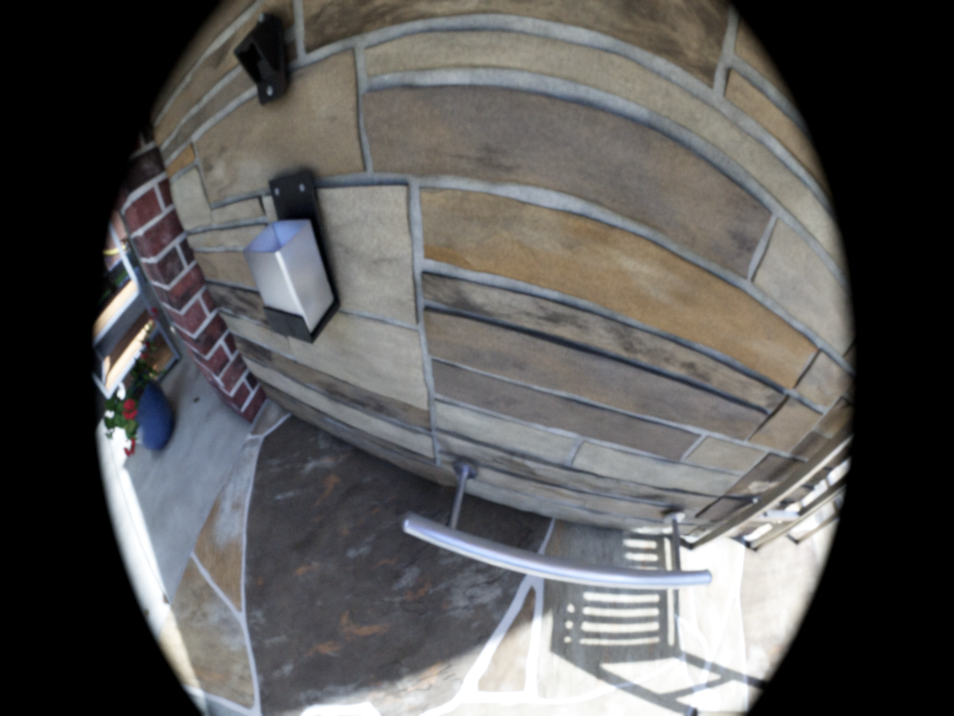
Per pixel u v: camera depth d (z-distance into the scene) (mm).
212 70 152
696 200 165
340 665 407
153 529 405
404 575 564
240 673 307
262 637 387
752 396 250
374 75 181
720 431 316
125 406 375
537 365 344
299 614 454
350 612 489
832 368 153
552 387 362
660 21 95
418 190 252
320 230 285
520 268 273
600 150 176
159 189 268
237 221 330
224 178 267
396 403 520
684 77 116
